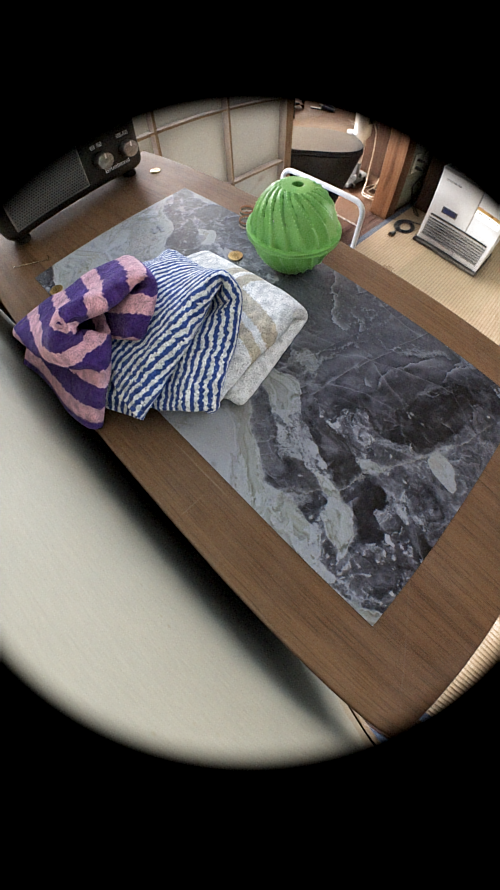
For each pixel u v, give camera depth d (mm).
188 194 434
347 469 266
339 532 246
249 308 292
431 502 252
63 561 121
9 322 519
